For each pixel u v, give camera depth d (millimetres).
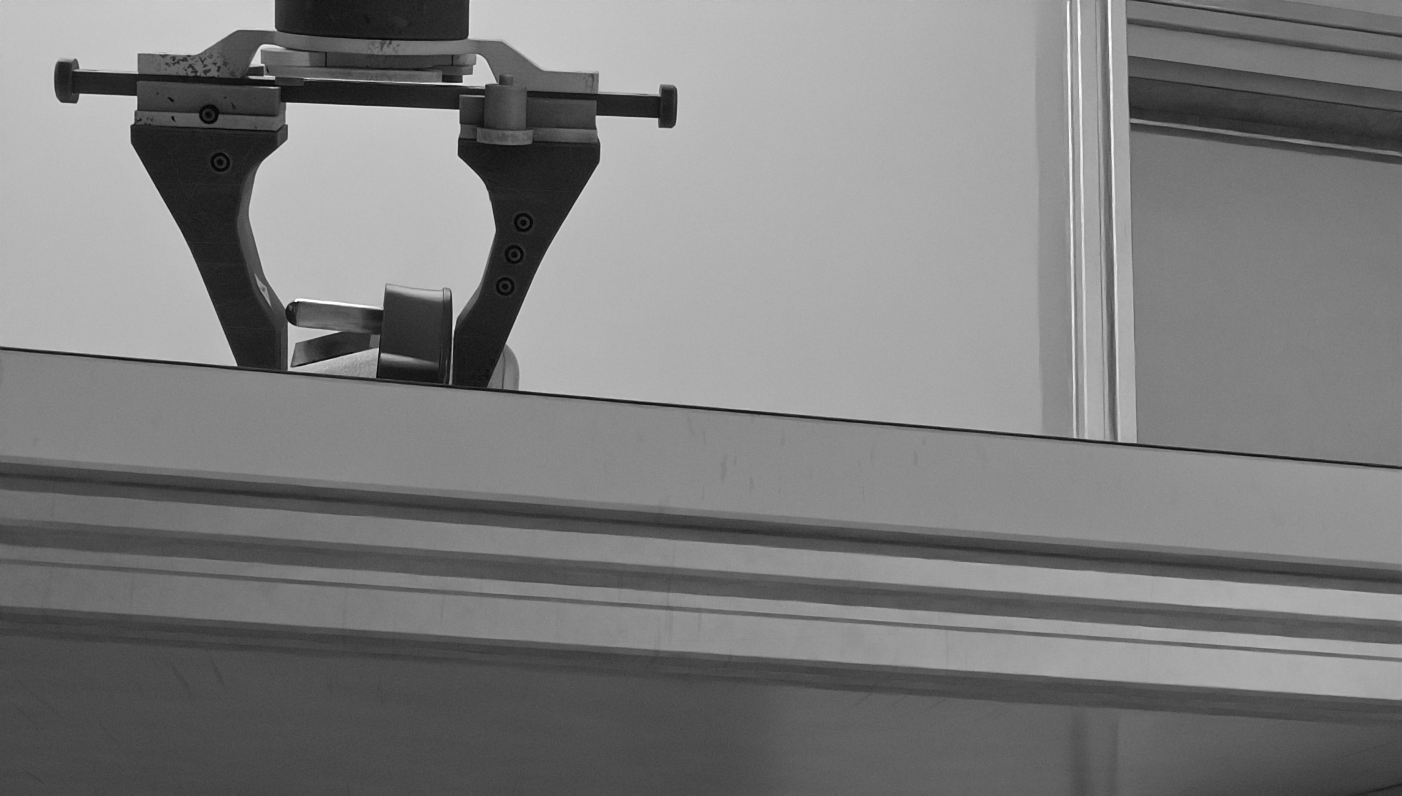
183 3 1481
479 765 1006
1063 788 1007
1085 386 1467
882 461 530
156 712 877
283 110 595
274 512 510
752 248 1499
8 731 952
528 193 593
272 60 566
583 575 526
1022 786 1006
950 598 539
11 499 500
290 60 565
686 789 1068
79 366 502
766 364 1474
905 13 1578
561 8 1530
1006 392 1498
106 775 1105
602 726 868
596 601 518
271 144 583
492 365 604
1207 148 2011
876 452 530
